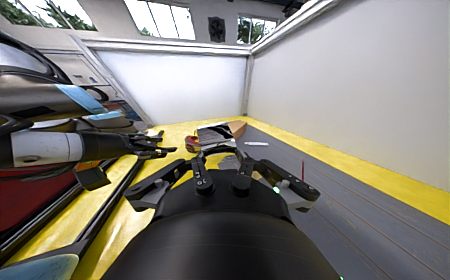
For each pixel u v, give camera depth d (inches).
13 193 20.66
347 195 8.30
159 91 24.25
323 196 8.32
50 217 7.70
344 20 10.21
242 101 33.44
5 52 5.46
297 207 2.28
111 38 15.79
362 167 11.06
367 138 11.26
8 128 3.74
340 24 10.52
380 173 10.20
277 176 3.07
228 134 4.69
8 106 4.27
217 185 2.48
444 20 6.57
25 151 3.89
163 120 30.30
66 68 103.87
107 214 7.69
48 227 7.30
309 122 16.60
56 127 9.70
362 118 11.14
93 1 82.33
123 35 99.24
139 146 7.86
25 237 6.59
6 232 19.26
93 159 5.72
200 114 32.54
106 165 12.99
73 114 5.82
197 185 2.12
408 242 5.69
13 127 3.86
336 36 11.03
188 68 22.53
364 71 10.05
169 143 19.00
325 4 10.23
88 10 84.52
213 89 27.71
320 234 6.19
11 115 4.44
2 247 5.98
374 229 6.28
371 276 4.75
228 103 32.53
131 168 11.98
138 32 102.08
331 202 7.86
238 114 37.42
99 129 12.40
